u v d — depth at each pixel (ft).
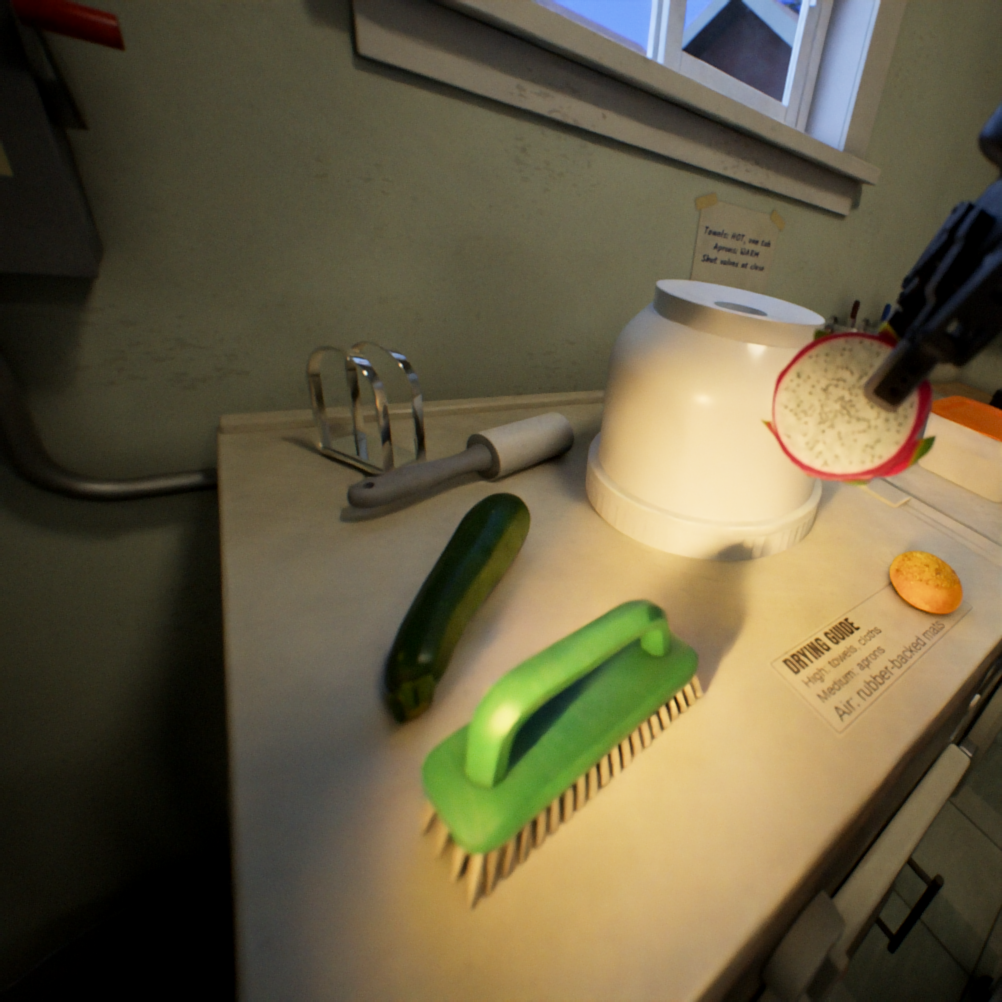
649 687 0.948
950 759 1.949
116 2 1.291
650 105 2.285
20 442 1.418
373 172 1.772
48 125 1.149
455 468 1.536
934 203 4.316
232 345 1.721
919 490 2.404
